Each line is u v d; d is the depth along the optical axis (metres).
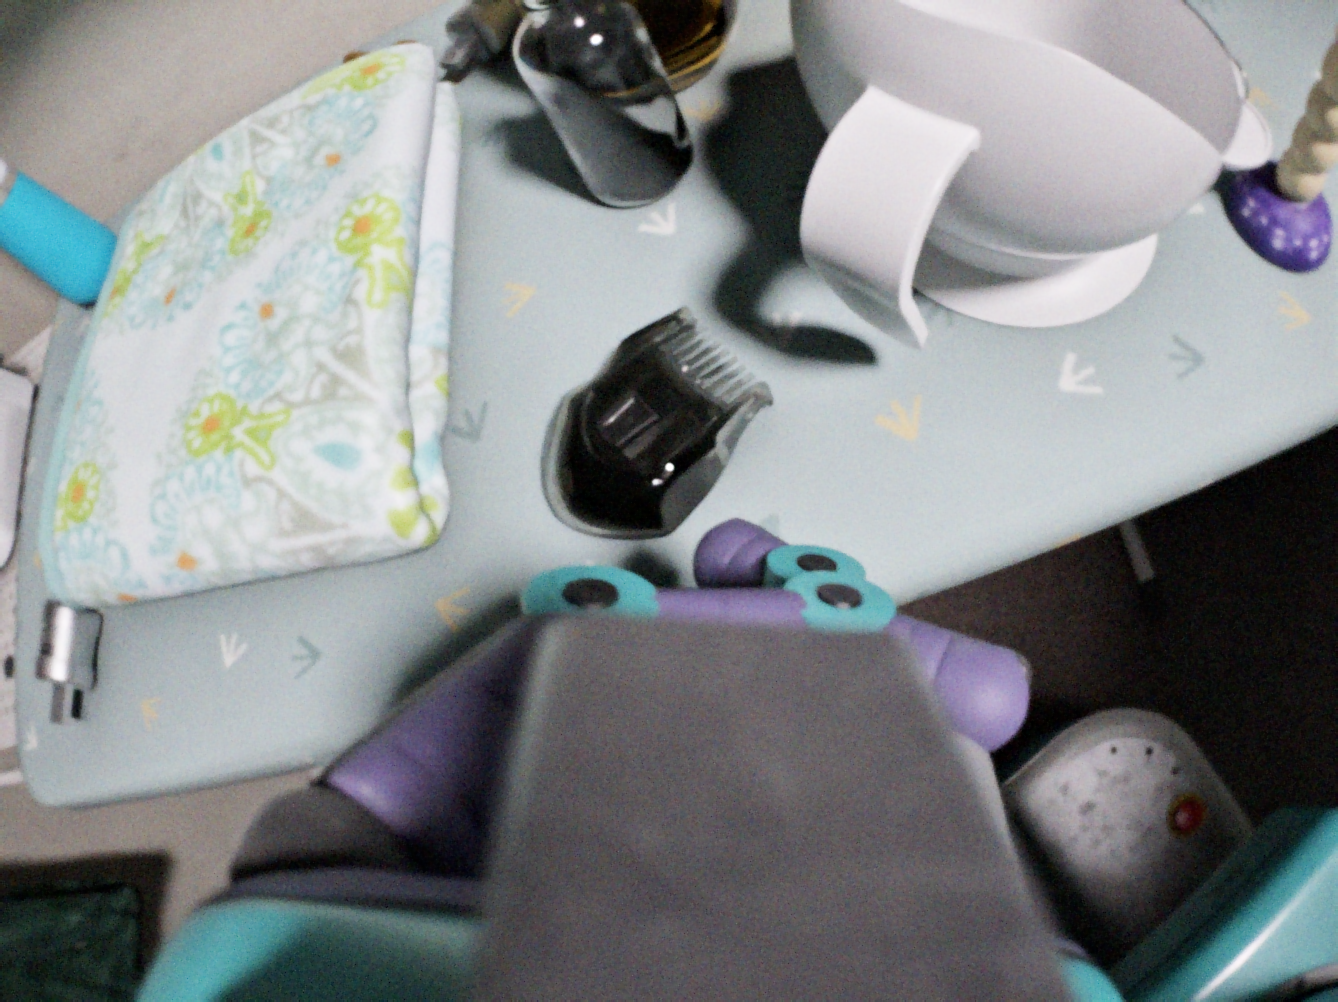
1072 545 0.974
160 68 0.337
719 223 0.243
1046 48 0.114
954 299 0.210
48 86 0.307
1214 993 0.212
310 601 0.242
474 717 0.063
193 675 0.248
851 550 0.199
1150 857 0.620
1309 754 0.768
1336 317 0.174
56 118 0.329
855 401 0.212
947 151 0.133
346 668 0.230
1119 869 0.627
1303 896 0.211
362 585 0.238
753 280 0.233
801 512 0.206
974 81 0.125
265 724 0.232
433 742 0.059
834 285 0.172
